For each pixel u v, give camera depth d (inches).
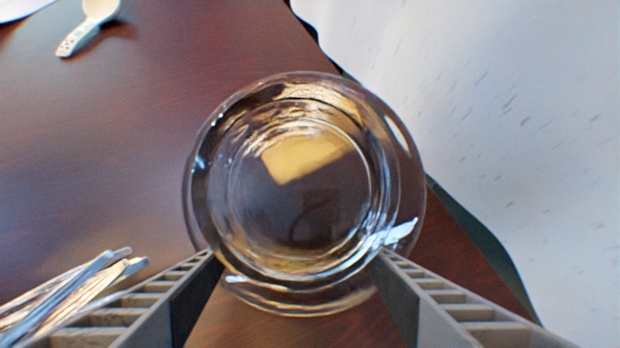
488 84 6.93
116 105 10.16
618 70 5.03
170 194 8.46
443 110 8.27
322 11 13.06
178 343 3.35
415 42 8.56
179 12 13.95
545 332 2.48
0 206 7.71
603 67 5.17
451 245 8.56
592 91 5.44
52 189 8.14
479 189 8.56
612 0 4.73
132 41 12.28
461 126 8.07
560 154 6.39
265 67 12.31
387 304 4.32
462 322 2.66
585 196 6.36
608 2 4.77
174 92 10.85
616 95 5.20
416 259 8.19
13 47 11.24
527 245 7.98
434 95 8.34
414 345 3.34
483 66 6.82
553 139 6.35
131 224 7.83
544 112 6.25
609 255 6.07
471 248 8.58
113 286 6.93
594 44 5.13
